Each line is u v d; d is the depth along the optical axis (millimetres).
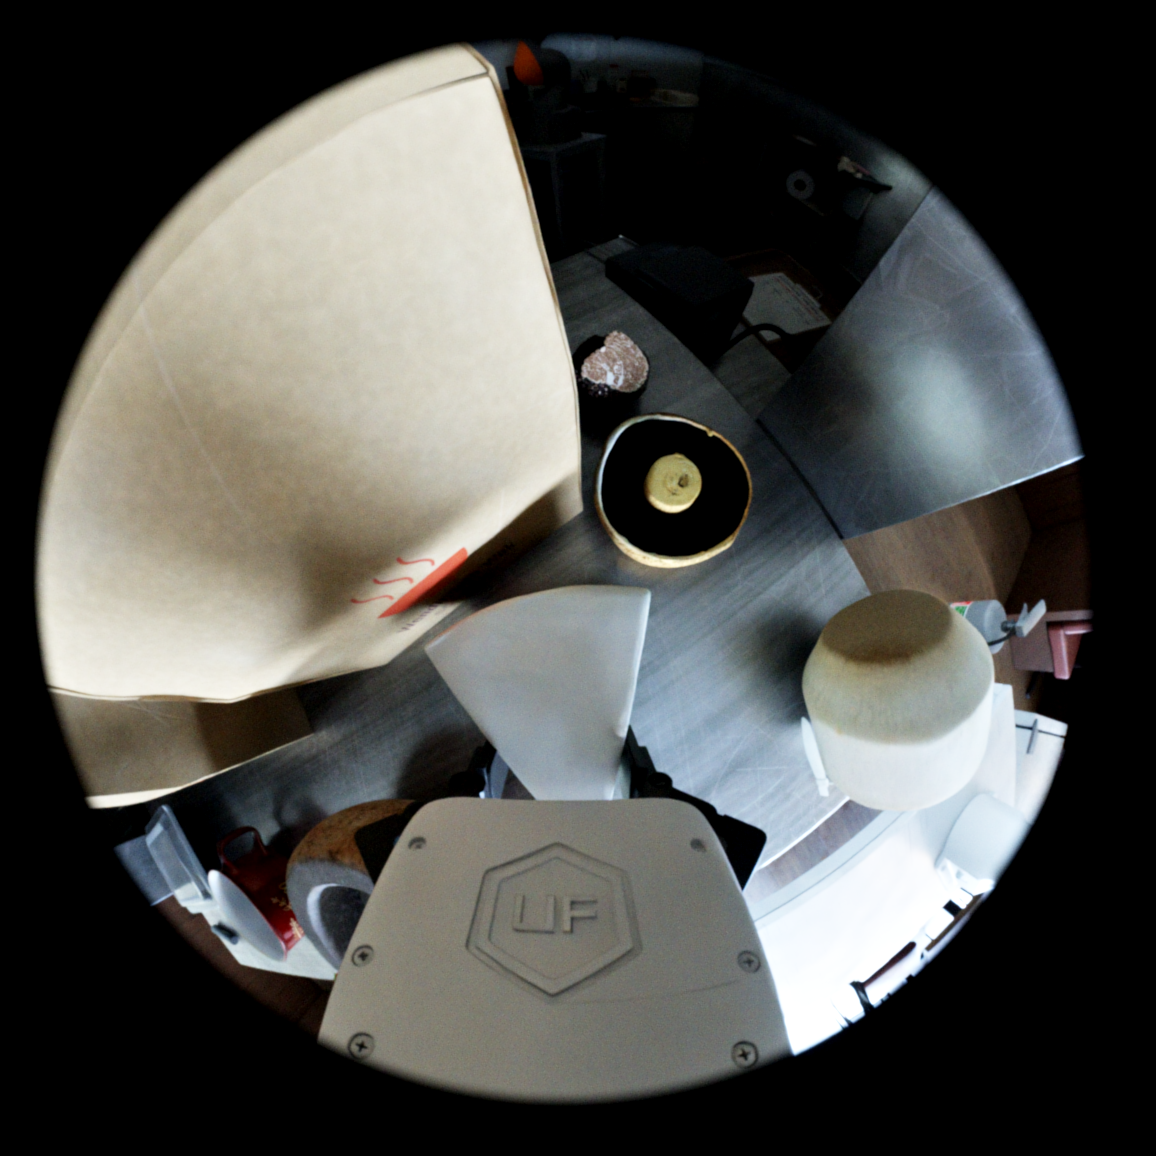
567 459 136
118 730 68
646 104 751
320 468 60
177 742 103
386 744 209
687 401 226
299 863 102
